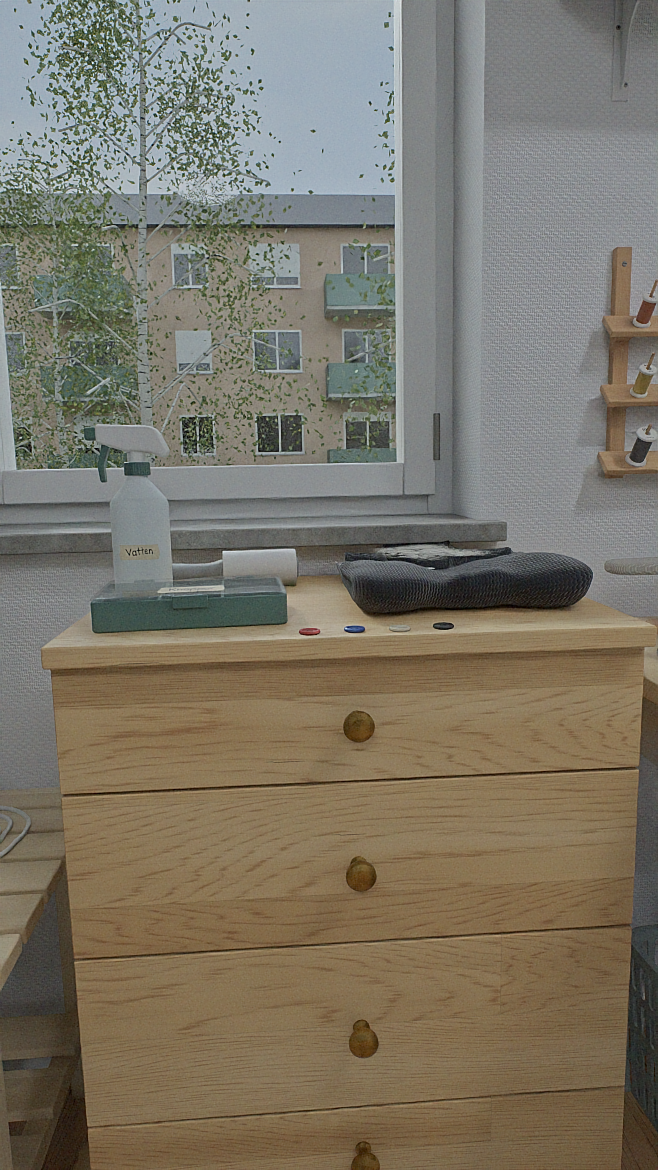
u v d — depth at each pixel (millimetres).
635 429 1139
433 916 778
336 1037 792
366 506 1309
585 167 1076
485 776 761
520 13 1039
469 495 1200
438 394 1288
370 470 1276
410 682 737
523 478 1139
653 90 1066
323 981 781
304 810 750
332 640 705
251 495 1268
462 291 1205
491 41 1041
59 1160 1061
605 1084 824
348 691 734
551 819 771
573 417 1130
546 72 1053
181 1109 792
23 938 793
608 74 1059
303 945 777
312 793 748
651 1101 1091
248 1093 794
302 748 740
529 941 790
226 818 746
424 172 1209
